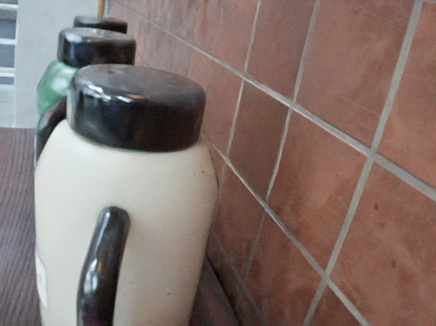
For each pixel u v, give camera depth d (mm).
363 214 175
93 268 123
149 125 156
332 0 202
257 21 284
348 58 190
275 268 245
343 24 194
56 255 167
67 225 158
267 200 259
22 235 322
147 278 169
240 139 303
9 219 339
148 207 157
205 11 394
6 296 253
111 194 153
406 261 149
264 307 254
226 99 332
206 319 277
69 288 170
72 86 162
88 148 159
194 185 172
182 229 169
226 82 334
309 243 213
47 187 161
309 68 221
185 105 164
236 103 313
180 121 164
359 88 182
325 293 196
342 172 191
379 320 159
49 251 170
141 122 155
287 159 239
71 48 283
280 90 250
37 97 300
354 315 174
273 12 262
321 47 211
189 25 443
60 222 159
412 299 144
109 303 120
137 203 156
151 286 172
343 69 193
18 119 1700
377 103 170
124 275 164
